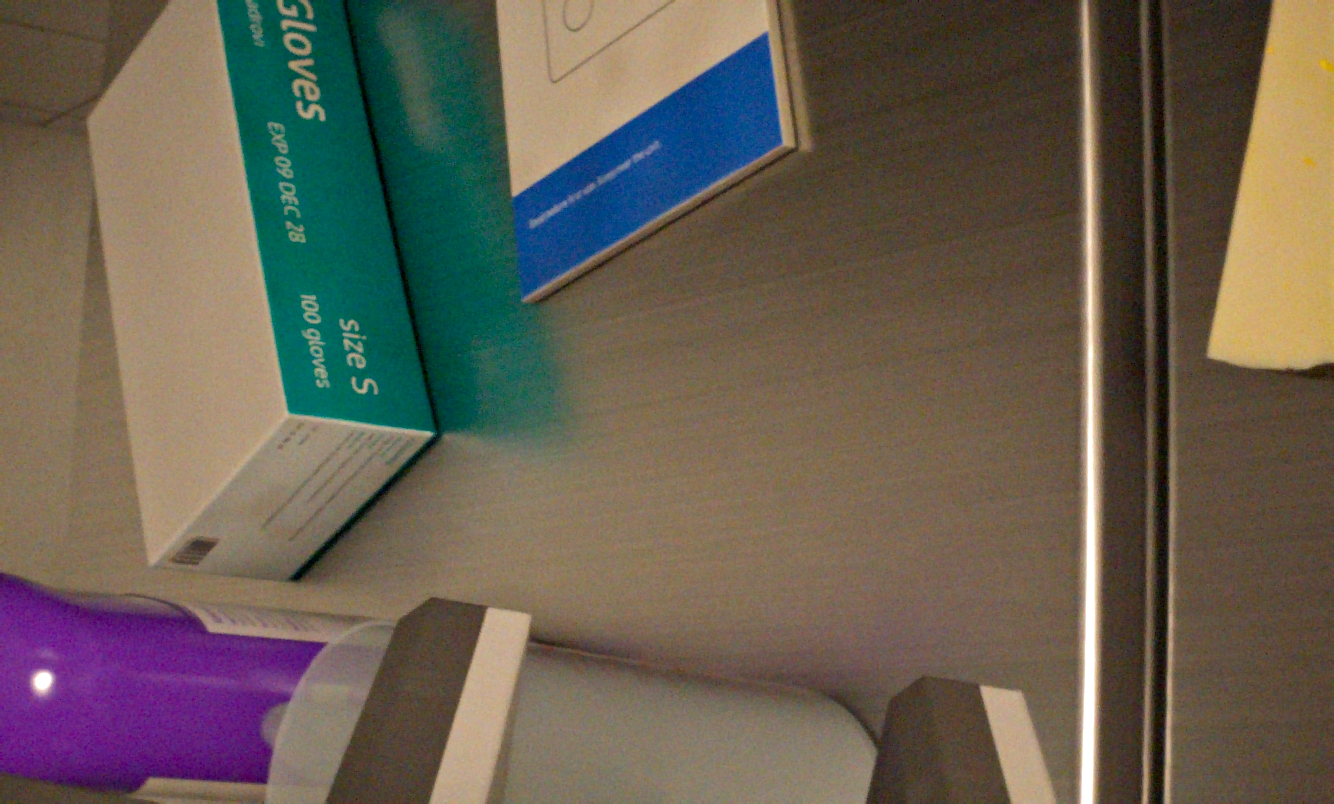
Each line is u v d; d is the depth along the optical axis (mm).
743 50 793
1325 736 580
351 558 963
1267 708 596
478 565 889
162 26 1020
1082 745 646
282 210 938
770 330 773
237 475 913
